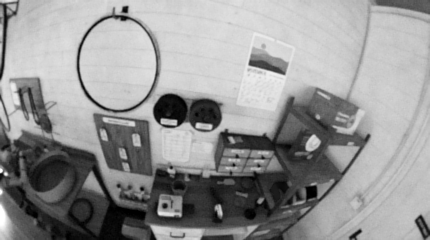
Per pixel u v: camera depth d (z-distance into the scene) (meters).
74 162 0.860
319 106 0.753
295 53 0.790
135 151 0.989
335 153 1.094
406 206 0.272
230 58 0.776
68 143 0.890
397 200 0.369
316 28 0.708
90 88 0.724
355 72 0.890
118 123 0.859
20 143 0.583
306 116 0.798
